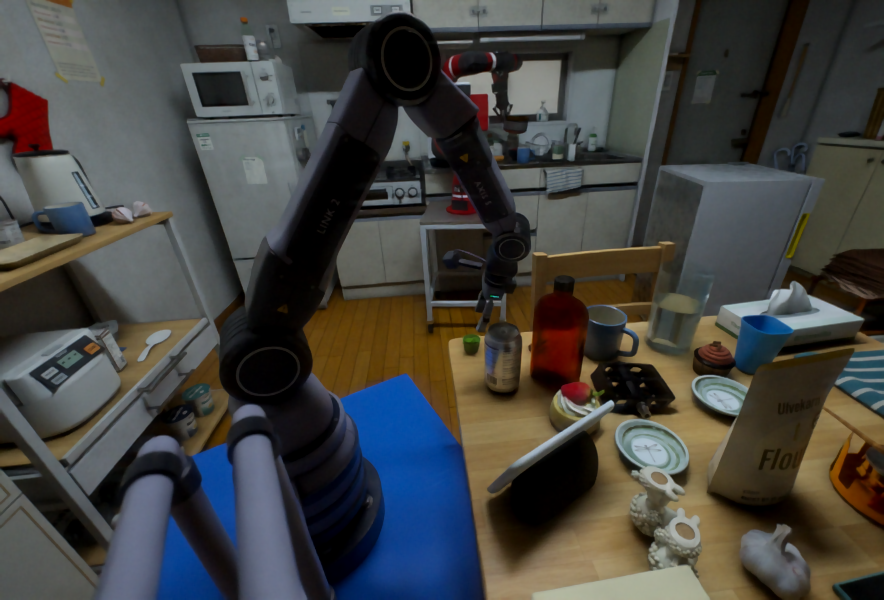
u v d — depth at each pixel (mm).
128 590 122
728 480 455
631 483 498
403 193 2222
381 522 577
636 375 684
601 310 763
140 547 137
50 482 838
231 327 414
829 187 2379
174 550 561
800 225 1572
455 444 719
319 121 2446
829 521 444
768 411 405
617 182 2322
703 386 643
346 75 2343
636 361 730
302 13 1790
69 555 860
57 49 1361
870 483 452
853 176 2243
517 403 639
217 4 2124
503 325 647
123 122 1645
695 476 503
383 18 338
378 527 565
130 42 1724
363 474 564
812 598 377
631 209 2414
